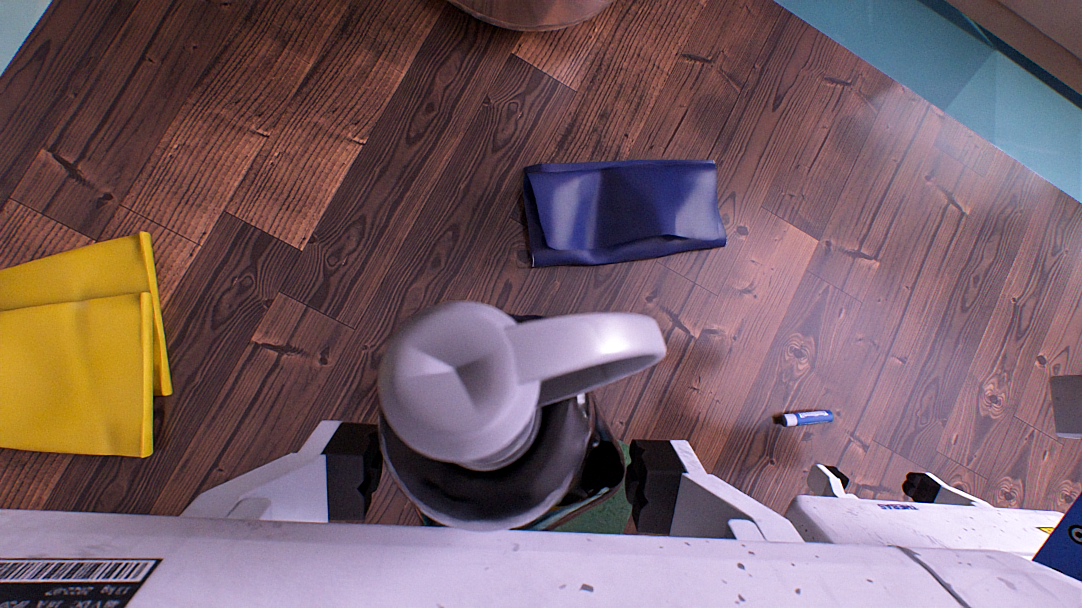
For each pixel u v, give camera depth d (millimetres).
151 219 358
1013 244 469
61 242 349
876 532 262
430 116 391
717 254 423
